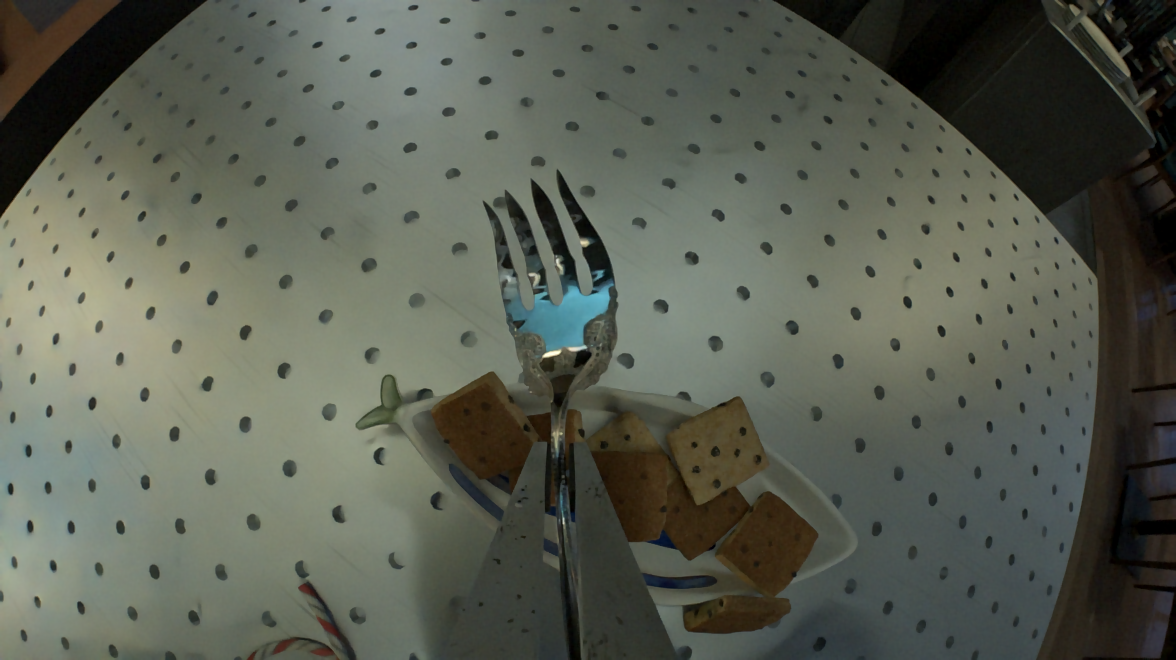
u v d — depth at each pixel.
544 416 0.274
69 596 0.212
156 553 0.243
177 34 0.402
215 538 0.256
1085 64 0.630
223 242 0.325
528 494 0.152
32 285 0.291
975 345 0.369
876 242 0.389
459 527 0.283
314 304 0.318
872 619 0.282
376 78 0.391
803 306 0.358
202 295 0.309
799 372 0.340
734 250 0.367
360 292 0.325
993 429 0.343
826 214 0.391
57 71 0.351
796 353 0.345
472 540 0.281
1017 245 0.424
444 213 0.351
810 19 1.473
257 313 0.311
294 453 0.284
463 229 0.348
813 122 0.429
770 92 0.435
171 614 0.230
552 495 0.257
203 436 0.277
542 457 0.175
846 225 0.391
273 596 0.250
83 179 0.328
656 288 0.349
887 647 0.275
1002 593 0.292
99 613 0.215
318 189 0.348
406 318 0.323
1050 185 0.936
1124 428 1.313
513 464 0.264
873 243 0.389
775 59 0.456
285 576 0.257
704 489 0.267
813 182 0.402
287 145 0.359
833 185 0.404
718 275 0.358
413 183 0.357
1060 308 0.406
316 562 0.263
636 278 0.350
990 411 0.349
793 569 0.250
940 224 0.411
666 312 0.349
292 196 0.344
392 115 0.378
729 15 0.474
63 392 0.264
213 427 0.281
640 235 0.362
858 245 0.385
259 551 0.259
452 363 0.316
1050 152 0.870
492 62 0.408
